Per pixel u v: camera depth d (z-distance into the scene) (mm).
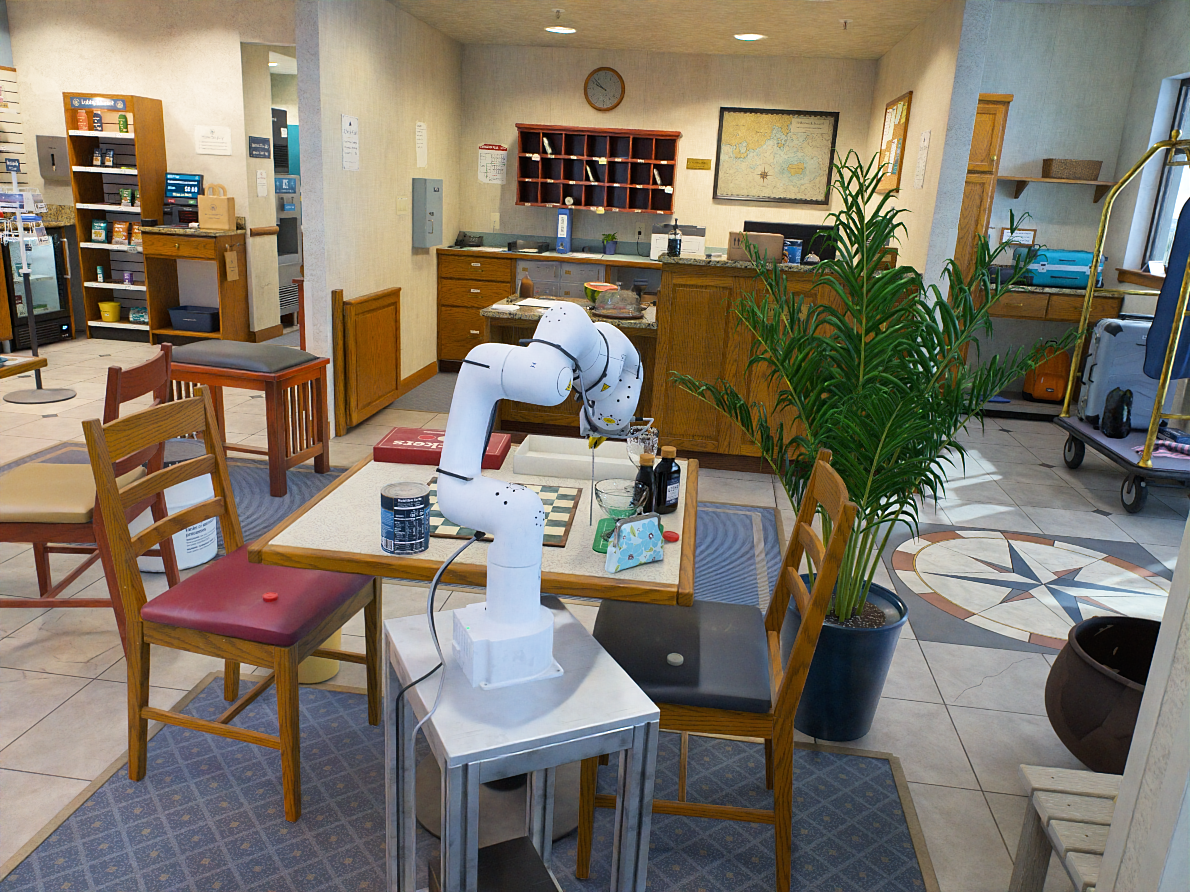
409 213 5822
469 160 6815
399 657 1388
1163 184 5800
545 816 1697
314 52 4372
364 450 4737
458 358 6637
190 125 7021
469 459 1343
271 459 3948
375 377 5274
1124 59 6074
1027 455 5377
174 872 1852
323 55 4414
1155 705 1086
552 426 5086
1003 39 6136
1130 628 2422
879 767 2329
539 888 1533
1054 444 5667
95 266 7217
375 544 1653
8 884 1798
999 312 6044
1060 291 5949
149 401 5456
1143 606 3383
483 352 1322
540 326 1311
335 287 4793
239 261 7150
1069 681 2225
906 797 2213
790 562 2044
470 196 6886
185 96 6966
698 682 1764
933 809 2179
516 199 6589
